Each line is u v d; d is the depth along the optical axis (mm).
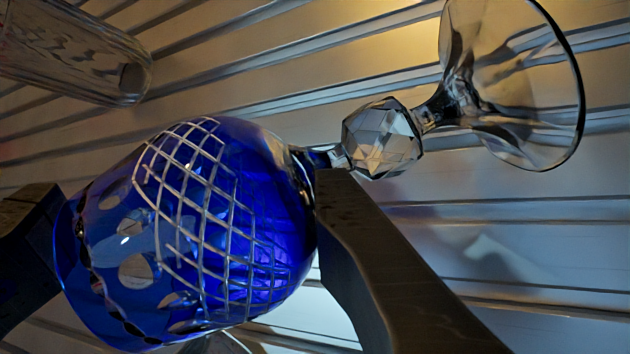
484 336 57
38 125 398
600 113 135
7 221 88
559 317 130
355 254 72
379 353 67
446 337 57
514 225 141
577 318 127
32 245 91
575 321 127
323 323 180
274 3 230
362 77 187
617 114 136
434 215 170
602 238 127
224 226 82
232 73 258
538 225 137
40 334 329
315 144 197
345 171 96
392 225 78
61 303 317
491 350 55
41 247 94
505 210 154
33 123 404
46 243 96
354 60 191
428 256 157
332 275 87
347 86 195
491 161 149
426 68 172
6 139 462
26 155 403
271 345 194
